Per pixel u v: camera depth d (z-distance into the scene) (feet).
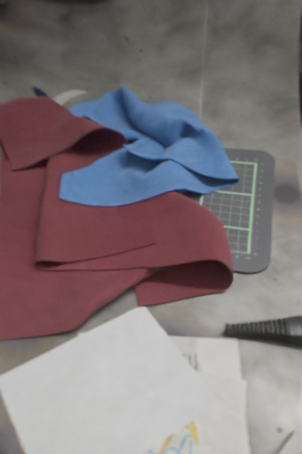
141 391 0.681
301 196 1.016
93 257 0.855
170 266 0.859
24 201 0.978
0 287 0.823
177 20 1.494
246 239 0.912
